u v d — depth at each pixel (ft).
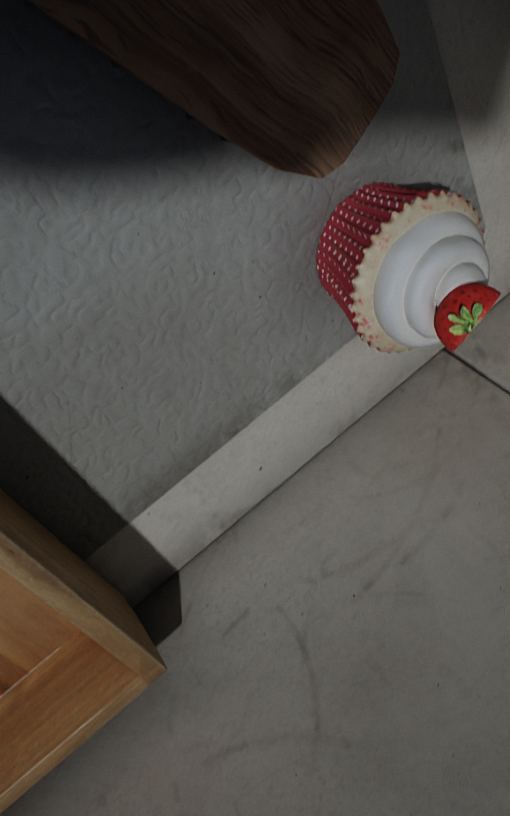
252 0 0.805
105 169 0.963
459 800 1.005
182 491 1.291
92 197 0.972
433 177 1.224
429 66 1.121
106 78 0.912
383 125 1.132
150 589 1.366
